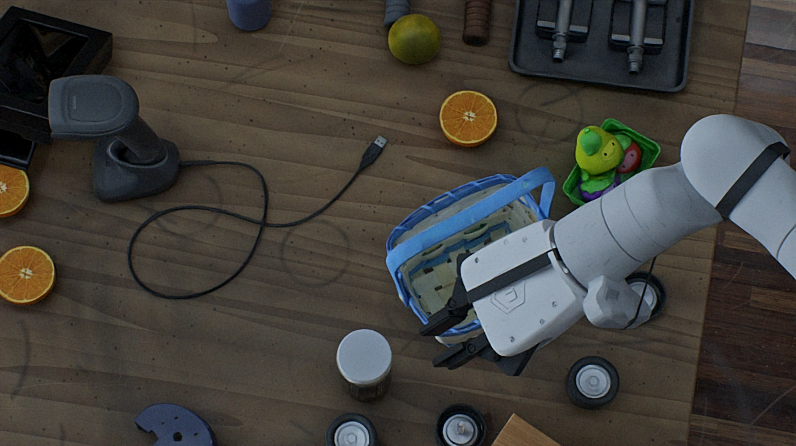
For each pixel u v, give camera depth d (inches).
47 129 81.61
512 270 63.41
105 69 87.87
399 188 85.54
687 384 82.04
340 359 78.17
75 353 82.83
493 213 82.93
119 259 84.42
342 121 86.79
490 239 84.59
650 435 81.22
